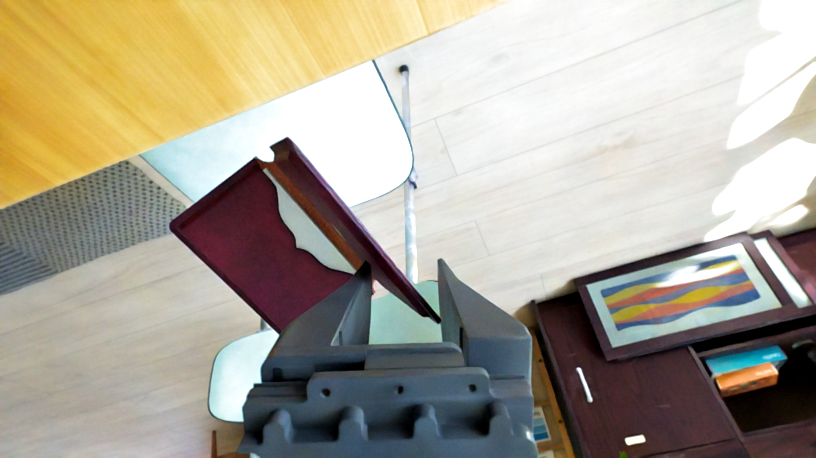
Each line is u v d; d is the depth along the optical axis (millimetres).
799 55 1260
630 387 1771
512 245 1767
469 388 124
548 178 1503
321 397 122
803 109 1413
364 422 124
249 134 675
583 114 1318
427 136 1305
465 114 1263
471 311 157
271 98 312
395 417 124
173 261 1584
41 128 309
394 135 705
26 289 1598
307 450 120
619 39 1151
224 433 2907
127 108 305
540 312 2114
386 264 183
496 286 1986
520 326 145
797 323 1910
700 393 1685
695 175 1585
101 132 316
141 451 2943
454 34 1084
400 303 653
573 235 1766
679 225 1801
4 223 1352
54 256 1483
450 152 1362
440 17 284
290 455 120
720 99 1342
